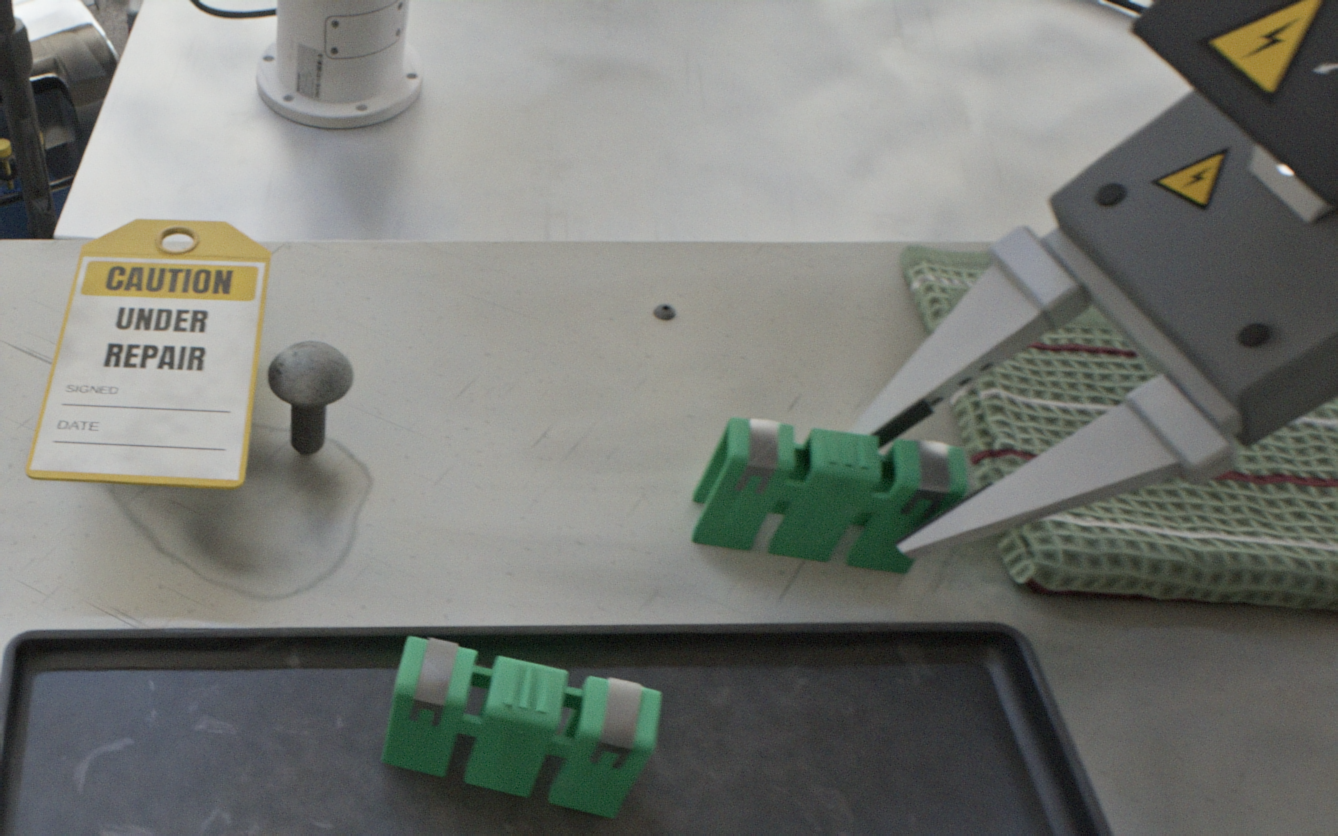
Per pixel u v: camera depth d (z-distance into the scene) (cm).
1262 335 29.9
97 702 38.2
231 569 41.4
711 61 84.7
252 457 44.2
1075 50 83.8
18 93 140.9
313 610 40.3
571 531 41.7
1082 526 38.7
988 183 76.2
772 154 78.7
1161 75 81.8
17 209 159.1
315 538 42.0
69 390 40.0
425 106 83.1
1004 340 35.9
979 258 47.7
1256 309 30.1
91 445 38.6
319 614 40.2
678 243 49.8
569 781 34.6
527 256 49.7
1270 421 33.0
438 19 89.0
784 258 49.1
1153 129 31.9
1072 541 38.2
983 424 42.5
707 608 39.7
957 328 36.8
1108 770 36.0
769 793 35.6
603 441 44.0
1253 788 35.5
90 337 41.4
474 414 44.9
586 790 34.5
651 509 42.1
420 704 33.2
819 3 88.2
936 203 75.4
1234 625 38.6
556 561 41.0
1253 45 25.0
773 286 48.2
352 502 42.8
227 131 82.3
